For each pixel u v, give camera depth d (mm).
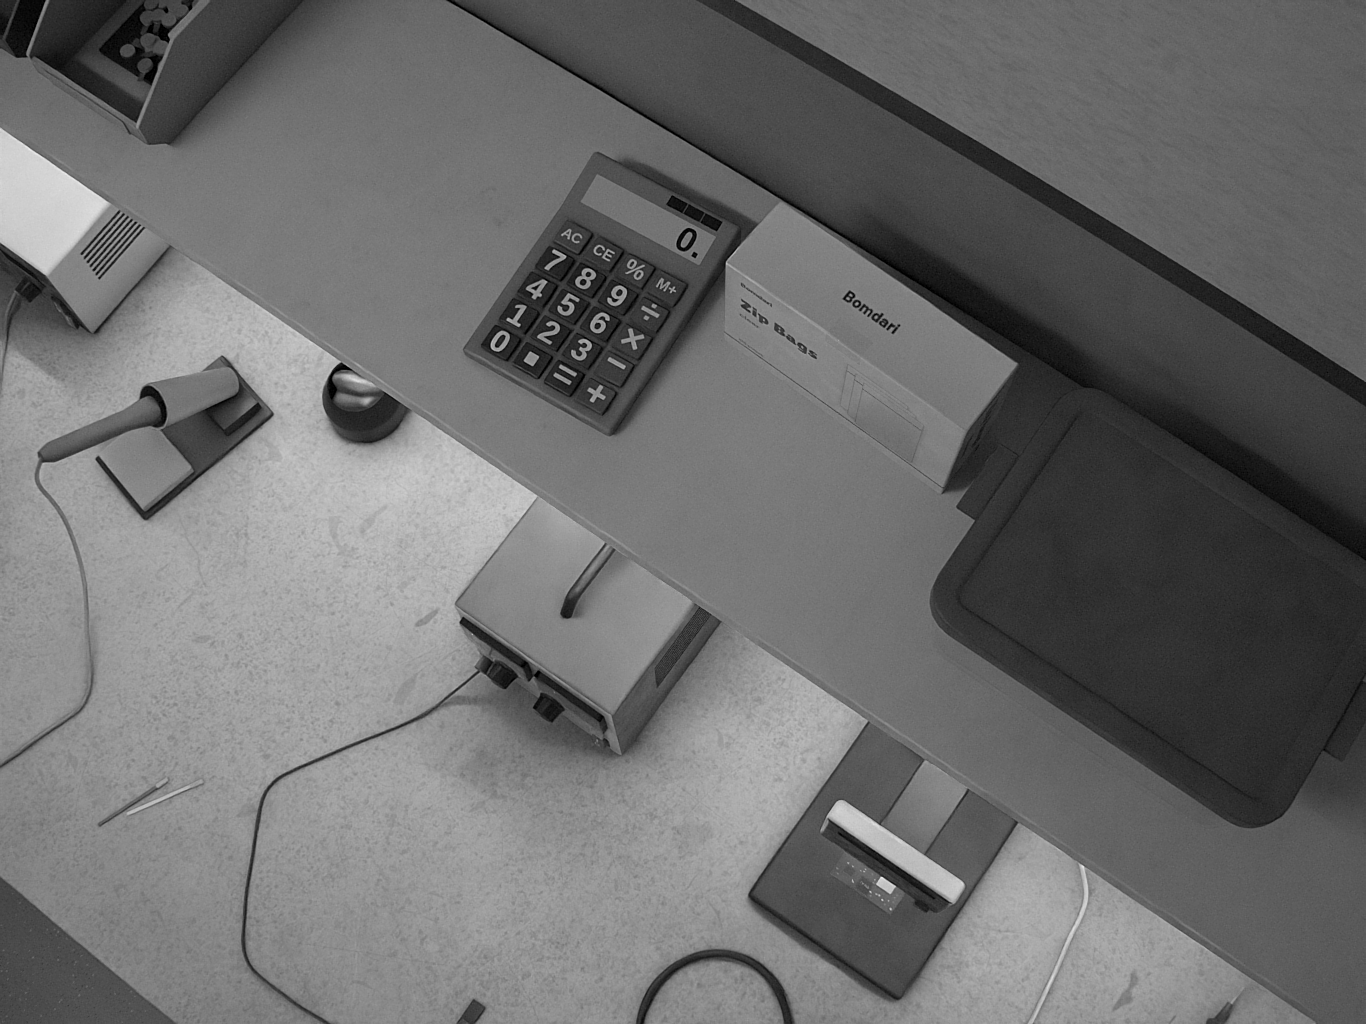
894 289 891
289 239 1019
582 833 1367
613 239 997
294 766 1388
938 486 950
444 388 985
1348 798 899
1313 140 675
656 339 978
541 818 1372
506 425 977
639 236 996
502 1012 1322
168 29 1061
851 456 968
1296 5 616
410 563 1444
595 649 1243
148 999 1327
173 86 1009
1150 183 776
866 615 937
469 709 1402
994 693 922
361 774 1385
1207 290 820
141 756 1392
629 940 1339
